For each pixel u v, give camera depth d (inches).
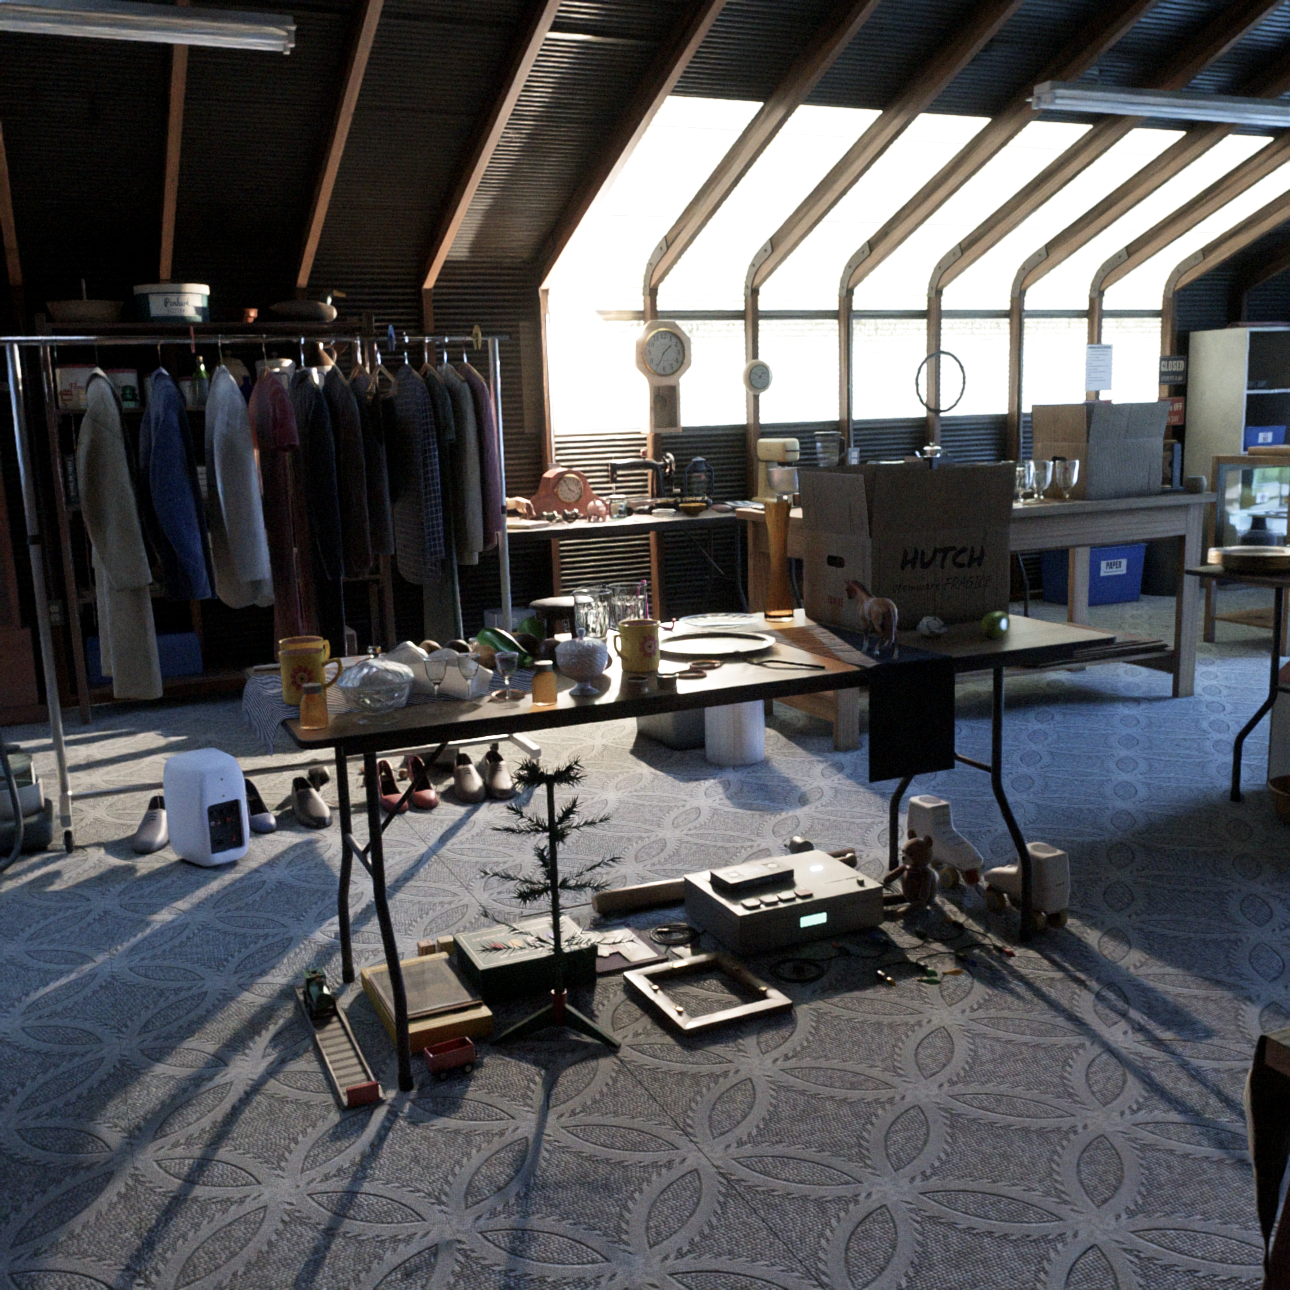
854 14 195.06
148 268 233.46
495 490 169.98
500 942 117.77
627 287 272.01
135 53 181.27
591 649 98.09
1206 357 326.84
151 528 170.05
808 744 195.45
